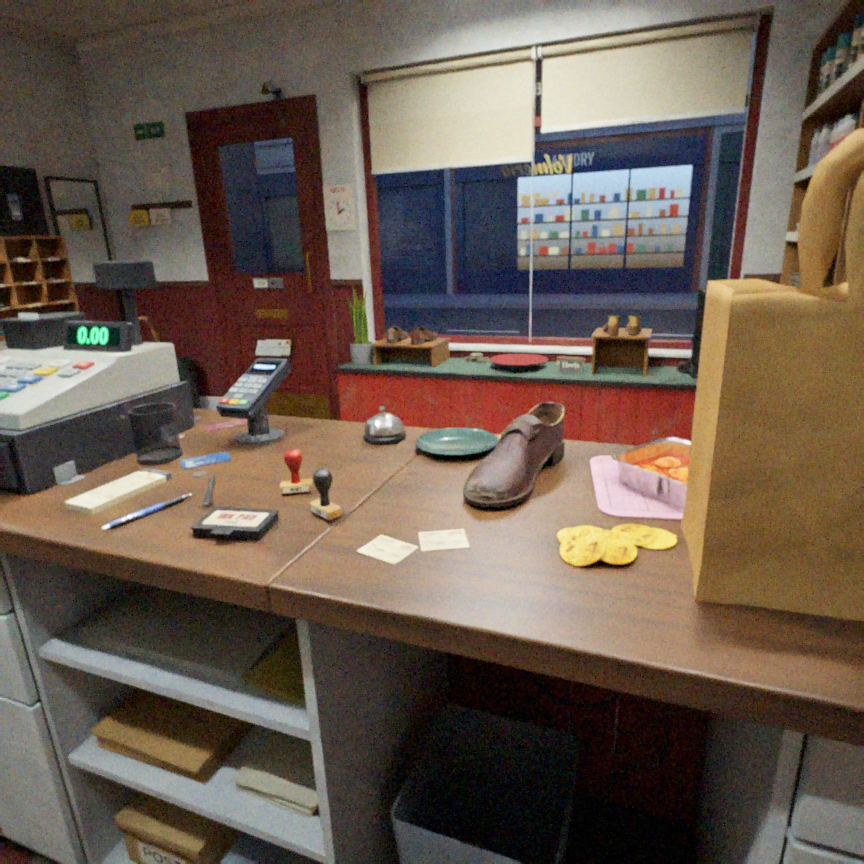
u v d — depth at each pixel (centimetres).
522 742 110.2
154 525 85.9
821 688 51.0
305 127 386.2
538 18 320.0
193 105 410.8
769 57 289.3
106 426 110.9
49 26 398.2
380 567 72.6
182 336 474.8
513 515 84.8
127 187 451.6
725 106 307.8
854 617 59.6
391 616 64.1
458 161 364.7
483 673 132.3
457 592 66.8
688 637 58.0
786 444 57.4
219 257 440.1
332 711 85.4
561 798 110.0
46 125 415.1
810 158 246.6
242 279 438.5
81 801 115.3
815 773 56.0
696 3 293.5
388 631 64.9
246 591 71.2
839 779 55.3
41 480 99.9
